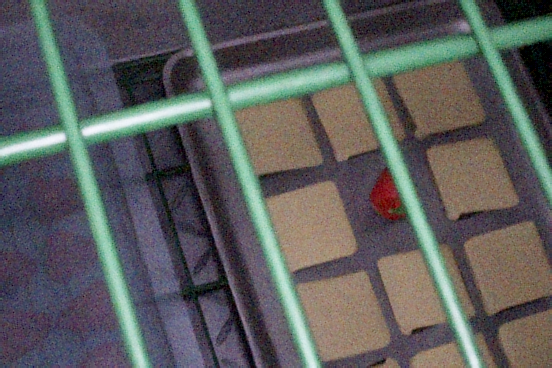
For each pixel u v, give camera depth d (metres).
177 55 0.680
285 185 0.682
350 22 0.710
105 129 0.170
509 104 0.179
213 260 0.825
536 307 0.673
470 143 0.701
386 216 0.666
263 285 0.654
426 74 0.716
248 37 0.692
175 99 0.174
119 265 0.159
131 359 0.153
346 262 0.667
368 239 0.675
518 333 0.654
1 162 0.167
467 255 0.671
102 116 0.171
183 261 0.655
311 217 0.669
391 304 0.655
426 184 0.695
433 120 0.703
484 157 0.698
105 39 0.705
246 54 0.700
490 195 0.688
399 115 0.713
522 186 0.705
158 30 0.717
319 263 0.659
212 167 0.679
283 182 0.682
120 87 0.727
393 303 0.655
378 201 0.661
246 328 0.617
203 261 0.823
